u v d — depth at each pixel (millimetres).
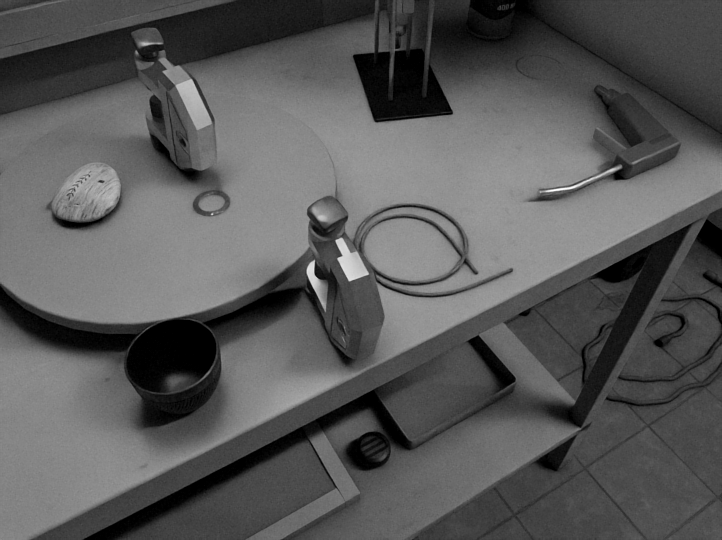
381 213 657
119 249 555
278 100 795
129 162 636
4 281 528
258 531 1046
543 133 757
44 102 785
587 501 1316
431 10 712
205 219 582
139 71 566
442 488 1126
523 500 1316
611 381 1100
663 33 778
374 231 639
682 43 761
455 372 1286
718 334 1615
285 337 549
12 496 450
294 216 587
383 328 557
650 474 1358
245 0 838
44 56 749
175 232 570
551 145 741
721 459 1383
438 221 650
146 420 493
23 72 748
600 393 1115
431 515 1093
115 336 546
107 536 1035
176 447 478
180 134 569
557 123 771
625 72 852
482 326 593
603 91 793
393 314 568
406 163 714
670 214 664
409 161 716
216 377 474
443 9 971
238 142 661
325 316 529
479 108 790
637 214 663
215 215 586
